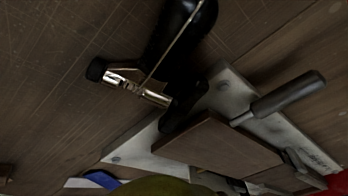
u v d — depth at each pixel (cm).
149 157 27.3
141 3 13.0
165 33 12.5
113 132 24.1
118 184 36.0
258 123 24.3
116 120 22.3
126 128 23.8
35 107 18.9
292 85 17.1
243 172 31.6
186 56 14.0
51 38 14.0
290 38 17.0
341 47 18.7
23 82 16.6
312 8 15.2
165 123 18.5
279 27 16.0
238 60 18.0
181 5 11.4
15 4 12.2
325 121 29.6
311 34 17.0
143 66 14.3
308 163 38.4
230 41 16.2
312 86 16.4
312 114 27.5
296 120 28.3
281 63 19.1
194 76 16.2
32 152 24.7
